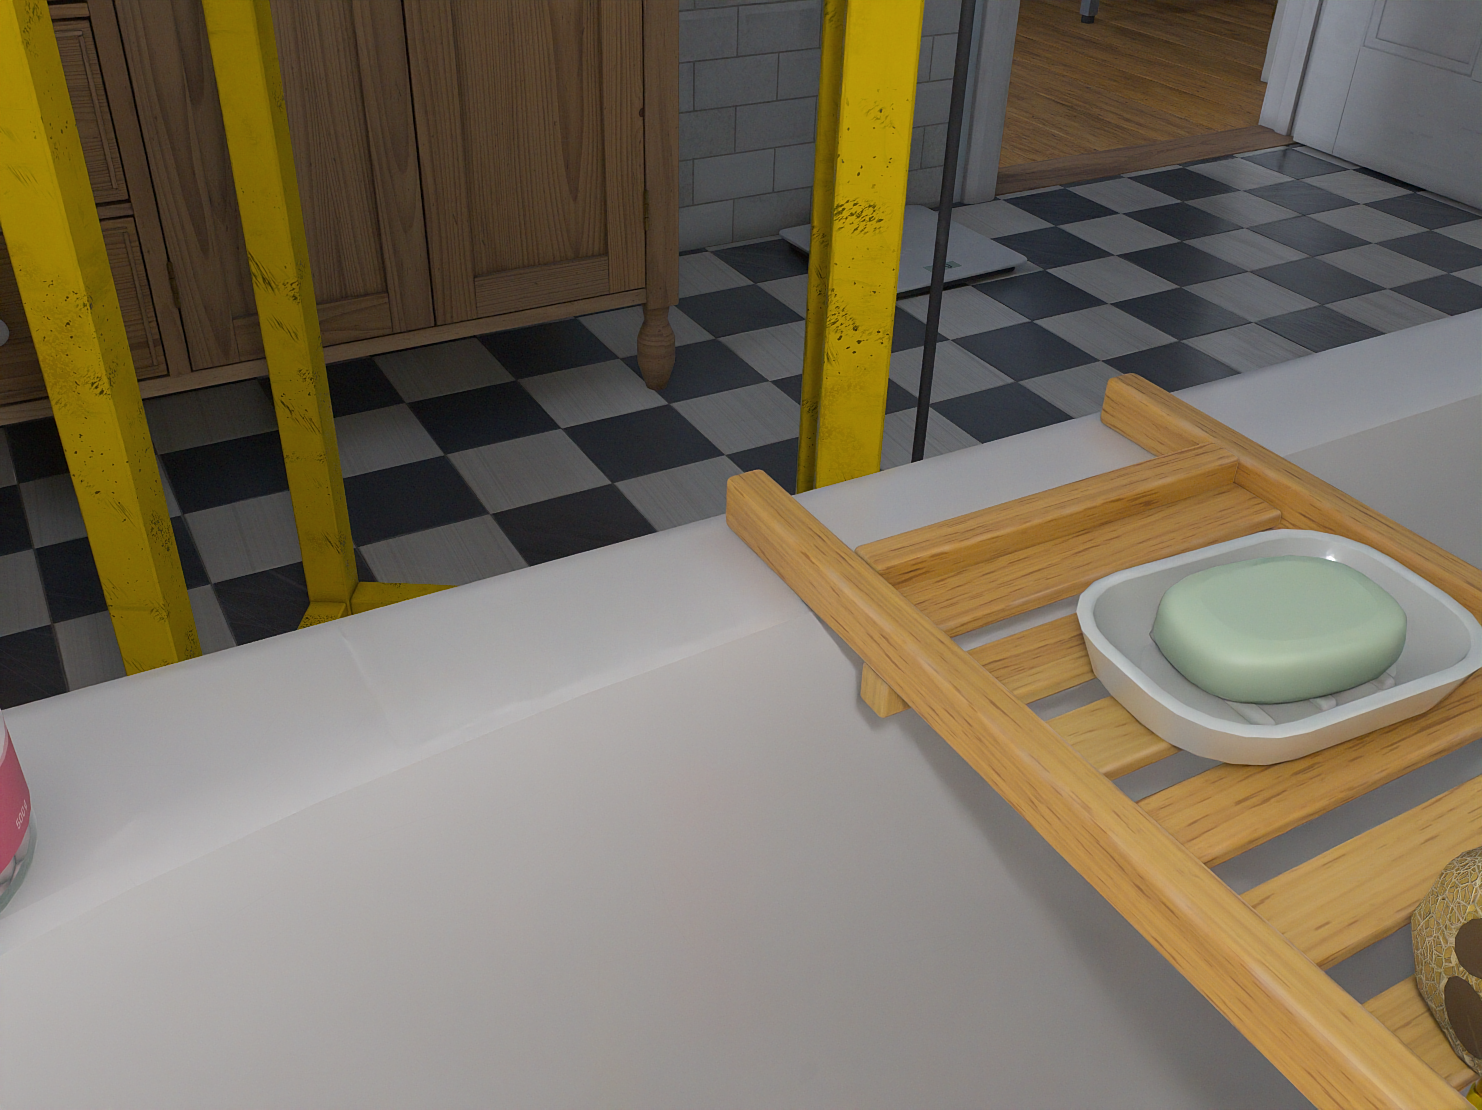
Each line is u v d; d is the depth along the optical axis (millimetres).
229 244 1446
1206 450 526
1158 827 355
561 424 1728
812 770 510
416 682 429
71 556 1449
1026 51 3461
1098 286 2168
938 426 1755
